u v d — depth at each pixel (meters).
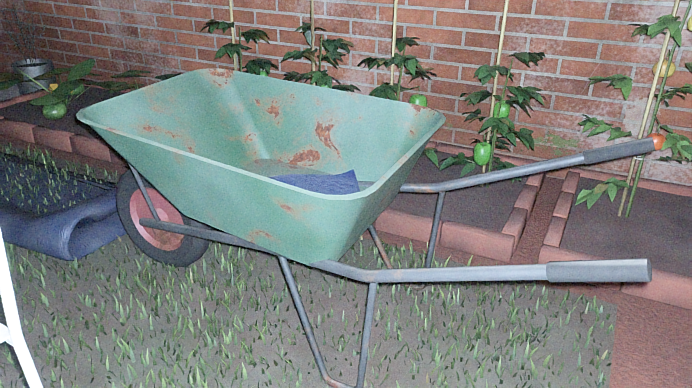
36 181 2.413
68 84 2.911
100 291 1.736
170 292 1.747
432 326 1.575
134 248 1.970
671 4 2.057
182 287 1.740
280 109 1.744
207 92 1.764
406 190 1.611
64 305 1.690
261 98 1.765
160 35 3.195
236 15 2.912
